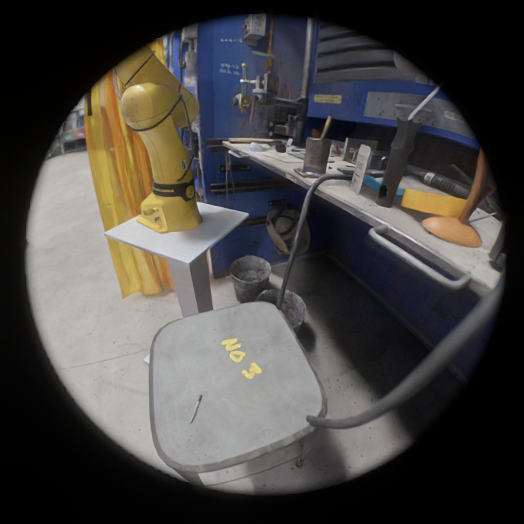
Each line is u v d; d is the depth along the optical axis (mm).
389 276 1327
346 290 1501
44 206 2521
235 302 1349
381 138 1170
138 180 1434
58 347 954
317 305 1368
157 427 307
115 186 3198
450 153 850
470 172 788
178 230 625
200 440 302
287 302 1168
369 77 696
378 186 475
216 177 1131
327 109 916
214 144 1032
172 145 502
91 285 1374
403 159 315
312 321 1259
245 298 1278
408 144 301
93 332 1075
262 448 299
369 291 1496
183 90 496
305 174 504
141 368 949
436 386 919
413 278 1171
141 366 958
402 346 1127
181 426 316
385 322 1271
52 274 1421
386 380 964
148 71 438
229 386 382
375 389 928
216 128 1000
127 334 1095
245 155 737
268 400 365
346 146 687
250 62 888
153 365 398
